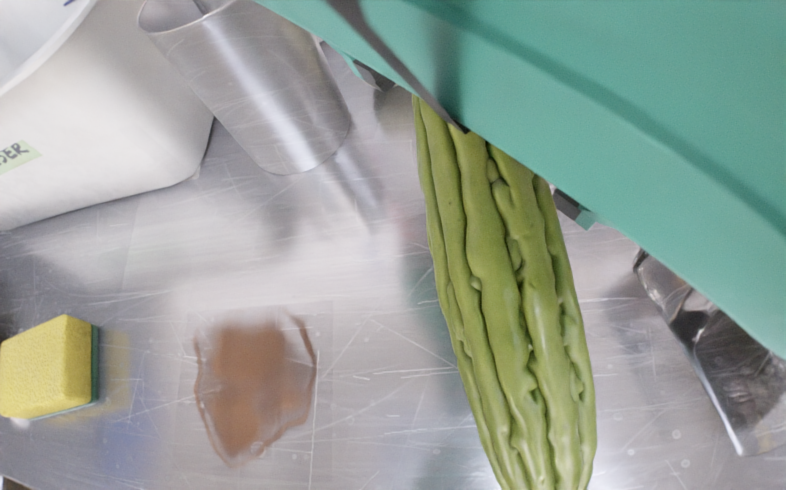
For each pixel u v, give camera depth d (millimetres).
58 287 286
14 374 222
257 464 202
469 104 70
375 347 217
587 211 102
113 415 229
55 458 223
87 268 286
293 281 244
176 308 253
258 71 197
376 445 196
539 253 93
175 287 260
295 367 221
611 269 209
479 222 96
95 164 256
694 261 57
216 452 208
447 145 106
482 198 97
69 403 219
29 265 306
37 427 236
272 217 267
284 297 241
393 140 274
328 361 219
